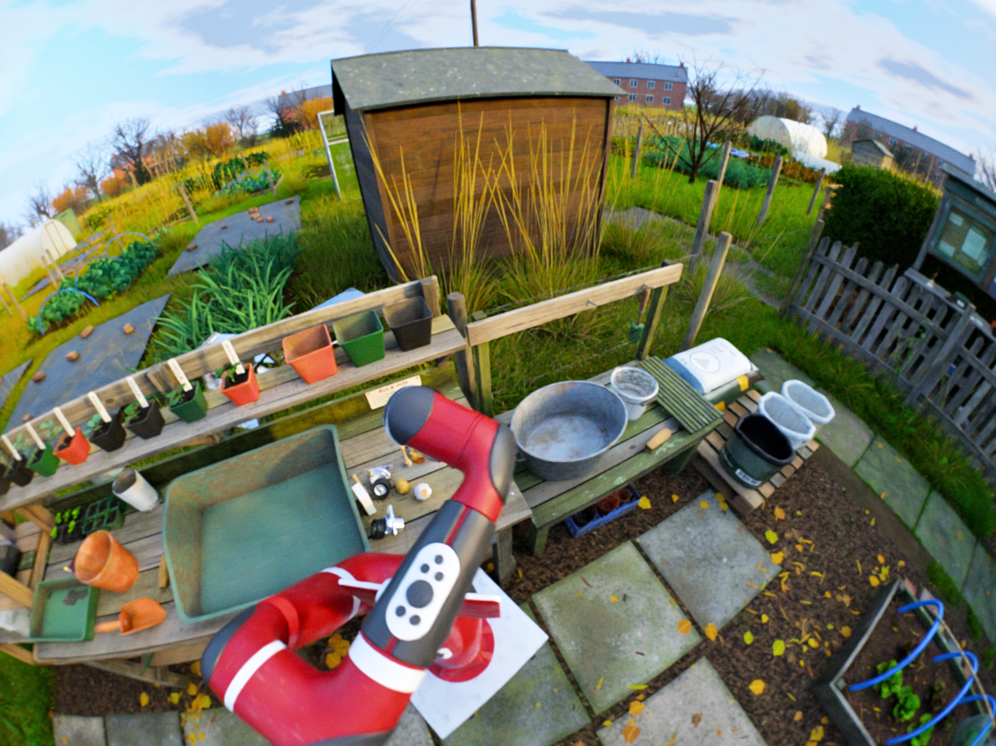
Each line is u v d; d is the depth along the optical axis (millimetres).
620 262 3906
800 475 1749
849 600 1150
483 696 719
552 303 1306
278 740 235
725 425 1958
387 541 921
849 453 1788
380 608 334
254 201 8454
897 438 1747
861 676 798
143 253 5896
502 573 1410
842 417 2013
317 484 1062
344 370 983
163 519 792
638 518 1713
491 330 1262
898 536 1294
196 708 1009
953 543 1089
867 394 2082
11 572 616
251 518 970
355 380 954
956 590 869
